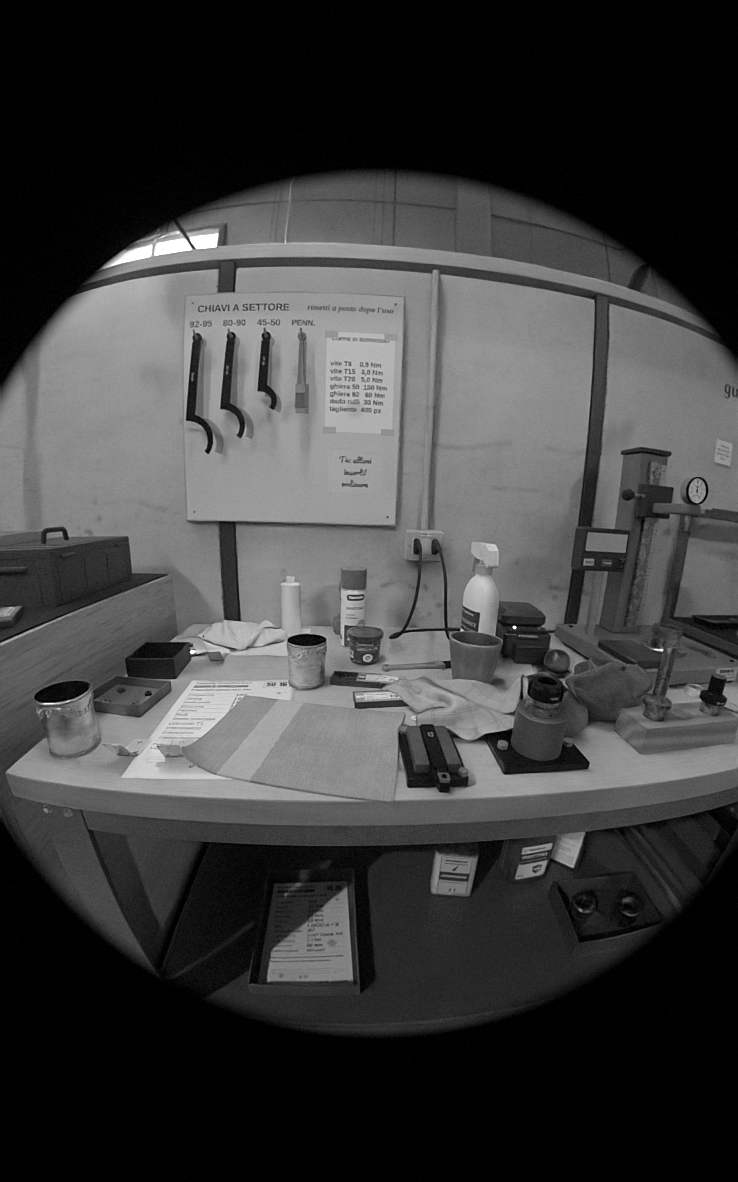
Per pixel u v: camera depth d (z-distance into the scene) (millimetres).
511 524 1077
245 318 889
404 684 730
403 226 3260
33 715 542
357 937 869
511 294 922
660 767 503
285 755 520
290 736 565
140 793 431
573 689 596
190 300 867
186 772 475
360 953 827
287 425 962
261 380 903
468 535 1078
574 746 539
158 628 981
